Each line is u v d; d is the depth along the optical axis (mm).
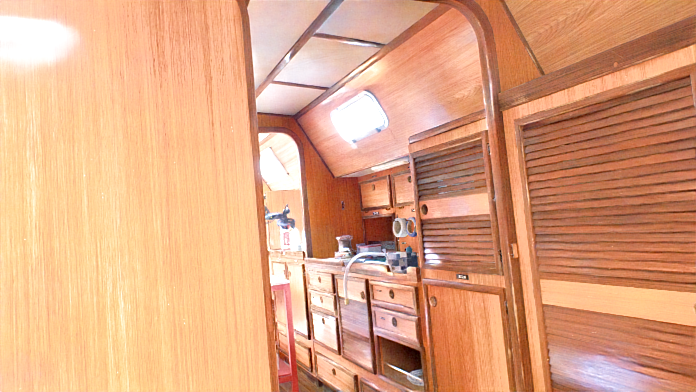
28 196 883
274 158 4011
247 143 1108
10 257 860
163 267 989
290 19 1498
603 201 1172
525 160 1385
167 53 1037
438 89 2018
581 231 1229
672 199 1020
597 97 1159
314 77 2517
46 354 872
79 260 914
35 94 905
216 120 1077
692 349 1004
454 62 1858
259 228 1100
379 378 2329
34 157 894
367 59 2266
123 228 958
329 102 2800
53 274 891
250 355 1061
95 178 942
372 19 1858
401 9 1781
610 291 1164
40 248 884
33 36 914
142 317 959
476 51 1744
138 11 1016
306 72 2439
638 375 1115
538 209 1354
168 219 1003
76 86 942
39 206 890
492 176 1543
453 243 1747
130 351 942
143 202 982
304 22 1530
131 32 1004
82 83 948
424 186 1894
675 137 1008
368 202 3289
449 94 1985
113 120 969
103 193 947
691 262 1000
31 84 904
